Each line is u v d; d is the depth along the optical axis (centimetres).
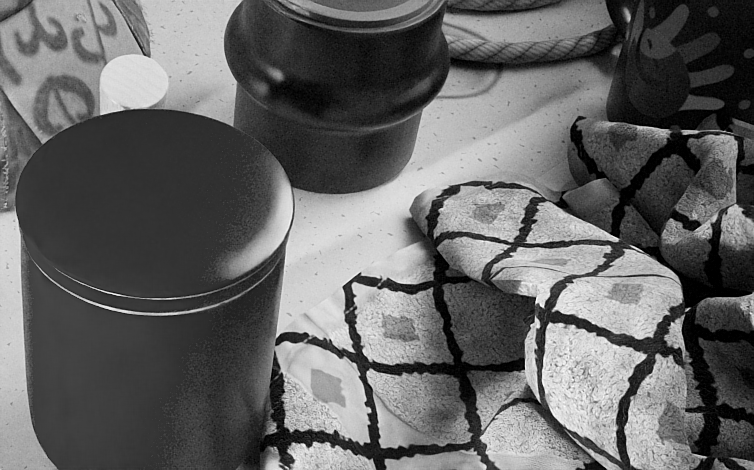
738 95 72.8
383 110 69.8
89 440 57.5
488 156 76.4
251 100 72.4
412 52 69.3
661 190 68.9
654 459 56.2
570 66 81.6
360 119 69.7
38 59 71.6
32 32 71.5
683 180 68.2
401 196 74.0
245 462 62.8
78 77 72.9
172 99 77.3
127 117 58.1
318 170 72.5
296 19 67.9
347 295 67.9
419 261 70.3
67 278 53.1
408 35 68.4
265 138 72.7
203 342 54.3
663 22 72.8
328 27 67.6
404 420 64.3
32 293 55.4
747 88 72.5
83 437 57.5
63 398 56.9
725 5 70.2
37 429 60.0
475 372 66.3
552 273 61.6
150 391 55.3
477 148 76.7
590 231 67.6
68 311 54.1
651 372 57.2
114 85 61.2
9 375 64.9
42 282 54.4
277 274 55.6
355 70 68.8
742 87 72.5
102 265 52.8
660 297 59.5
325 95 69.5
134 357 54.3
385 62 68.8
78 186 55.2
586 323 59.3
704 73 72.5
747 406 59.2
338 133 71.0
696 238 65.1
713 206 66.9
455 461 62.7
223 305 53.7
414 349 66.9
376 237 72.0
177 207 54.7
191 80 78.4
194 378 55.3
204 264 53.1
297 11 68.2
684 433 56.1
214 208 54.8
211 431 57.5
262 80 70.3
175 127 57.8
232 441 58.7
